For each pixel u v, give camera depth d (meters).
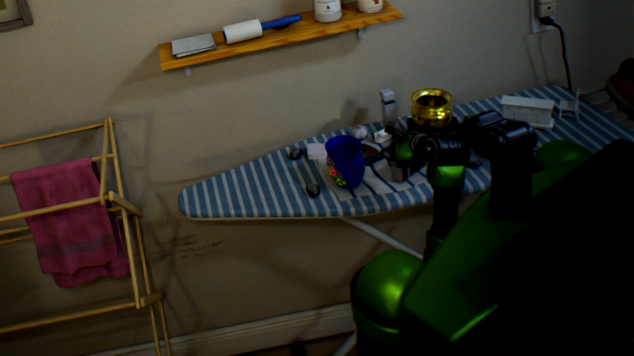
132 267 1.691
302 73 1.901
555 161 1.142
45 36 1.821
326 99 1.937
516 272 0.913
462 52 1.901
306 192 1.690
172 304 2.199
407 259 0.997
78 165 1.702
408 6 1.839
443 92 1.736
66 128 1.932
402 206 1.584
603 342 0.830
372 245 2.147
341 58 1.889
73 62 1.854
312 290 2.205
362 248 2.149
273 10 1.825
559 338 0.876
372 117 1.967
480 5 1.848
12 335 2.216
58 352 2.254
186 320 2.228
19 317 2.189
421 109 1.710
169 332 2.244
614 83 1.791
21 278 2.129
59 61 1.851
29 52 1.837
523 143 0.958
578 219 0.812
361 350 1.034
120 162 1.984
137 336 2.244
